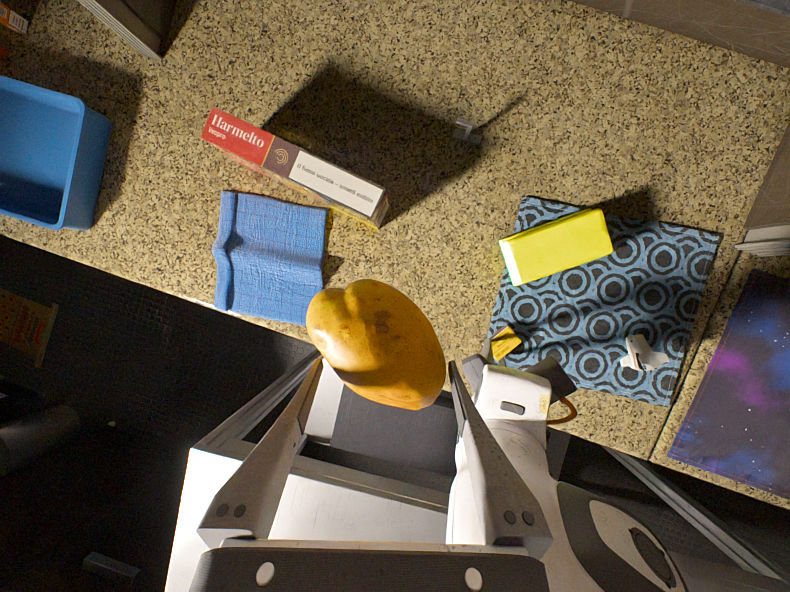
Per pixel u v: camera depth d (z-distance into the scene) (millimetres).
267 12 467
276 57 471
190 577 511
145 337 1392
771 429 472
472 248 477
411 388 174
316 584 89
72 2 483
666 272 459
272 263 480
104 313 1394
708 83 440
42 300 1406
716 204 452
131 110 491
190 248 503
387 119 469
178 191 496
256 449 135
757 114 440
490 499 116
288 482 488
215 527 107
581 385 480
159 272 509
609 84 448
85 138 460
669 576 191
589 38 444
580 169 459
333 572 92
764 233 430
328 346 178
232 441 534
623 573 179
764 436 473
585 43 445
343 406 1103
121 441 1262
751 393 469
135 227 505
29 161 504
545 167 462
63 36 488
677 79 442
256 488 119
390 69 463
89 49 487
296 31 467
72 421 1409
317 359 200
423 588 89
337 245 489
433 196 474
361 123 472
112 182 501
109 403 1427
